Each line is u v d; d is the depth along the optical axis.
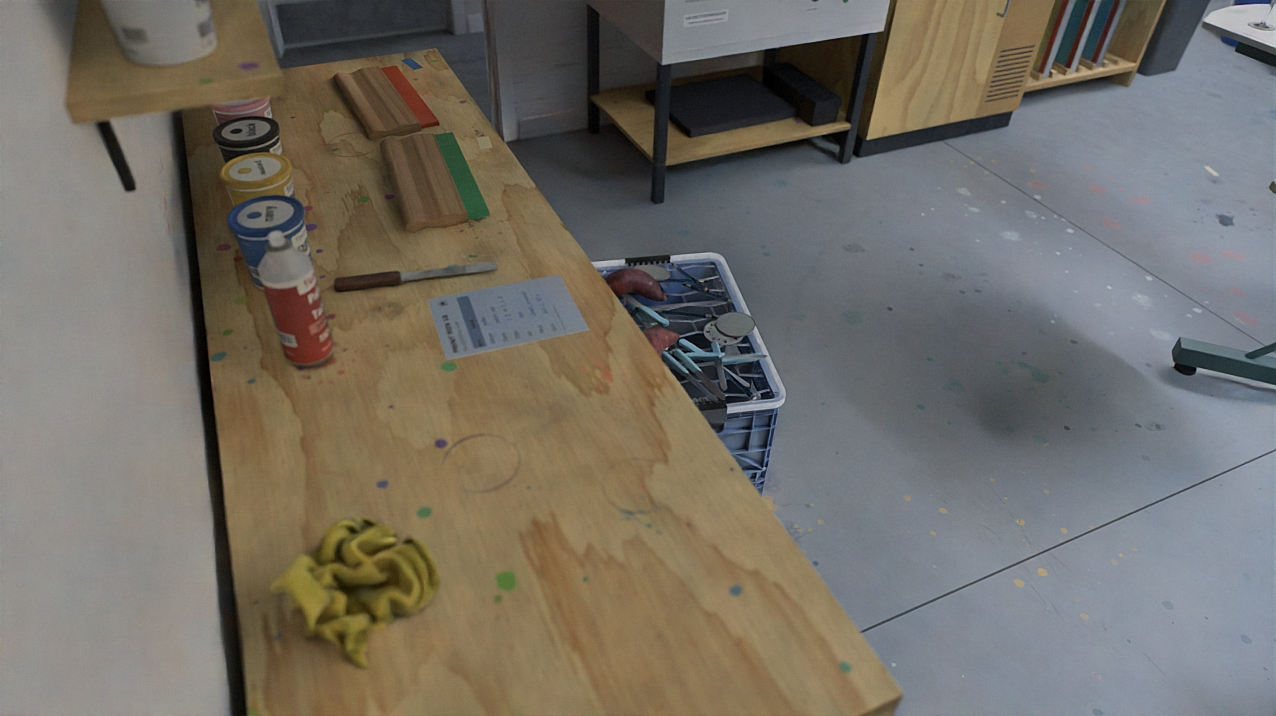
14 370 0.495
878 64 3.330
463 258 1.362
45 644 0.434
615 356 1.185
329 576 0.854
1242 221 3.266
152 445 0.781
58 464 0.525
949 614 1.908
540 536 0.945
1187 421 2.406
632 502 0.986
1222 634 1.885
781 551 0.937
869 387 2.485
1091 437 2.348
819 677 0.824
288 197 1.277
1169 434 2.365
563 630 0.857
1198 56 4.598
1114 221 3.243
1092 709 1.744
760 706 0.800
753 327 2.097
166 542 0.735
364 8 4.393
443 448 1.044
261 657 0.827
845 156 3.524
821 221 3.193
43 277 0.598
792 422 2.366
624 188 3.349
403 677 0.814
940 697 1.756
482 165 1.602
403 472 1.013
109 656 0.521
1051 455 2.292
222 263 1.336
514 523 0.958
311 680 0.810
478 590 0.890
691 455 1.045
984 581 1.977
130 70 0.869
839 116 3.486
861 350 2.614
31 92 0.701
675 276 2.283
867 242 3.088
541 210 1.481
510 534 0.947
